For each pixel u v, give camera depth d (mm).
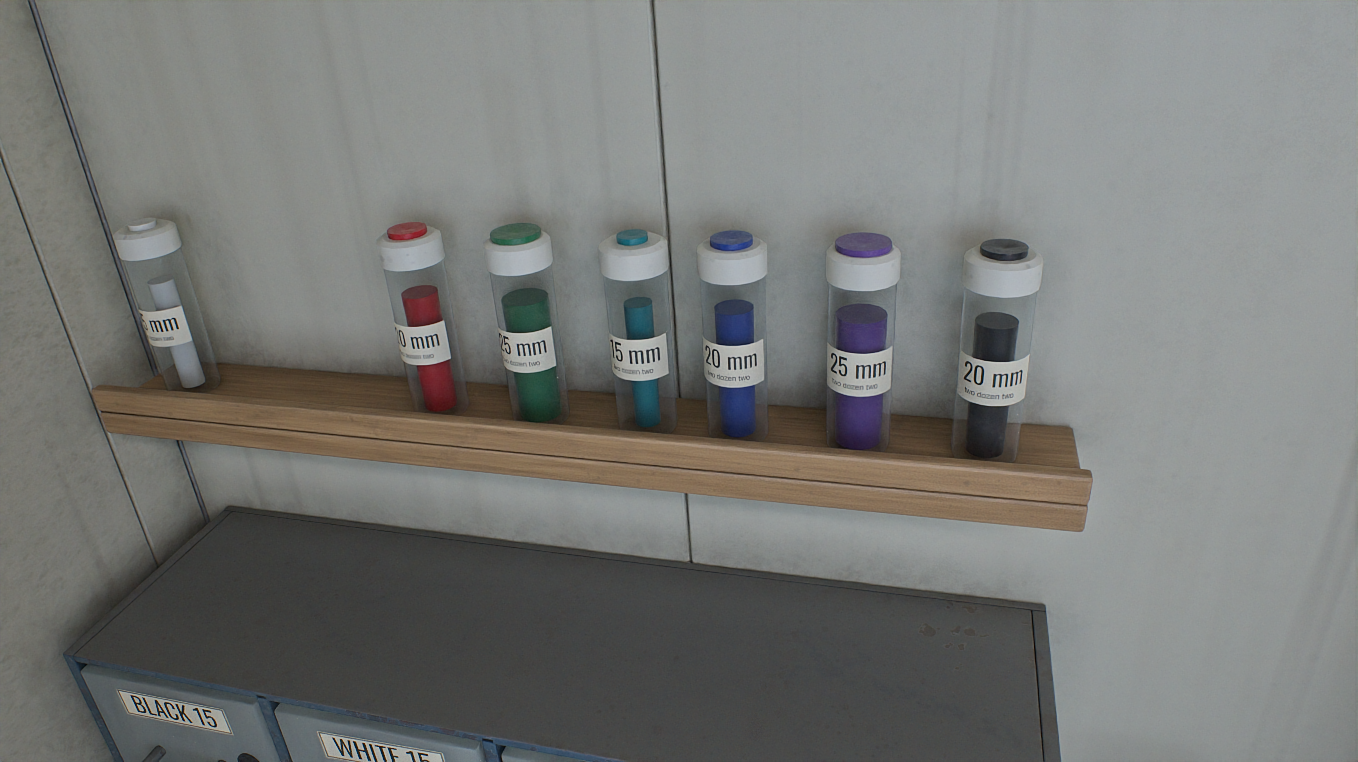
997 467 417
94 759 591
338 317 561
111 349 587
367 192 517
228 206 545
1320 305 415
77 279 559
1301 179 394
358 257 538
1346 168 388
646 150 464
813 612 531
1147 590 505
